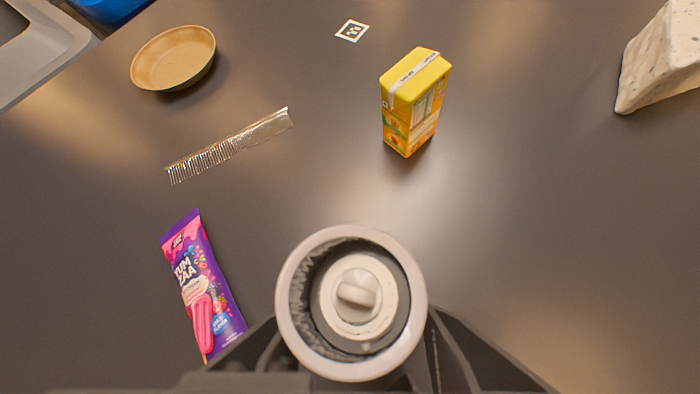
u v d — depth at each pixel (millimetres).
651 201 261
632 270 240
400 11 431
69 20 605
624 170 277
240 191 335
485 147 310
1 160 424
